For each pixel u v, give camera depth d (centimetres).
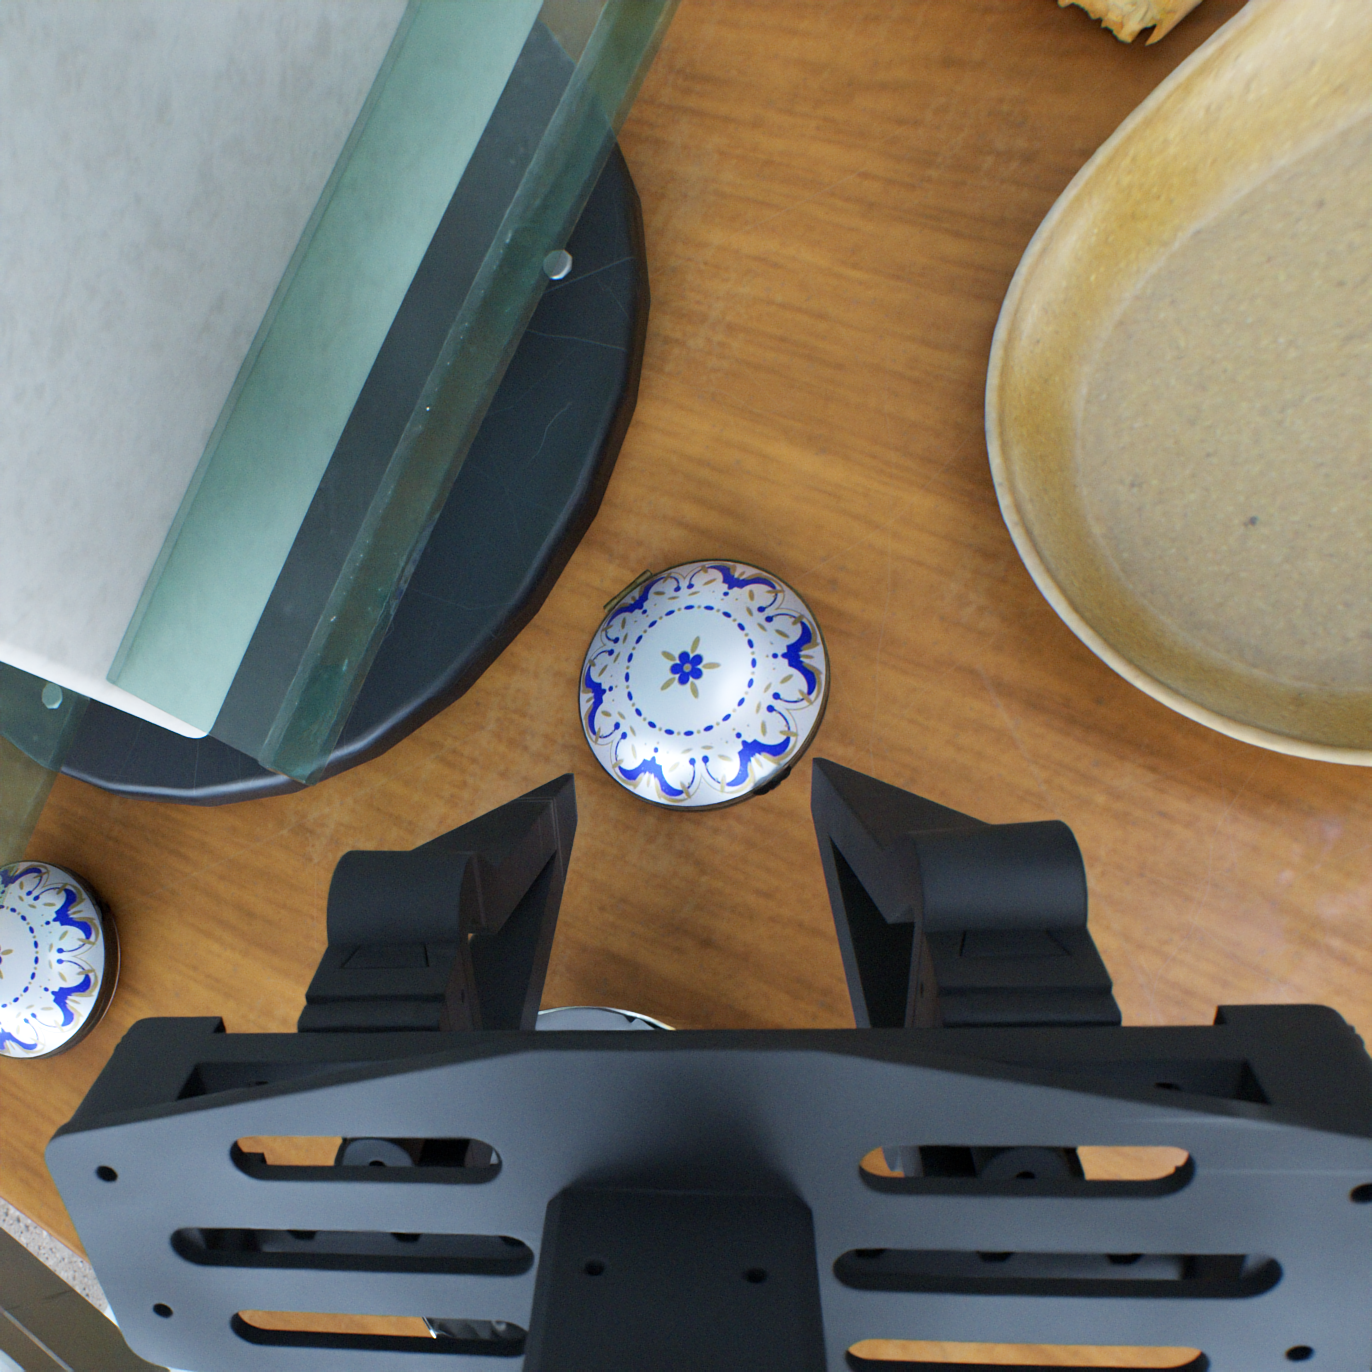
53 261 17.0
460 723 30.1
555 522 28.3
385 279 23.2
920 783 26.0
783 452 27.4
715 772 25.9
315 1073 14.8
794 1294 11.6
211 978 32.5
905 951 19.0
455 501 28.9
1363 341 23.0
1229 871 23.7
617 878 28.4
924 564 26.2
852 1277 13.4
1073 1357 24.4
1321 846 23.1
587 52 29.6
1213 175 23.6
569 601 29.2
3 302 16.7
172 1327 15.8
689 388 28.3
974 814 25.6
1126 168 23.2
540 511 28.4
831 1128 12.0
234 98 18.2
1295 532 23.1
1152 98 22.6
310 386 22.9
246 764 31.1
